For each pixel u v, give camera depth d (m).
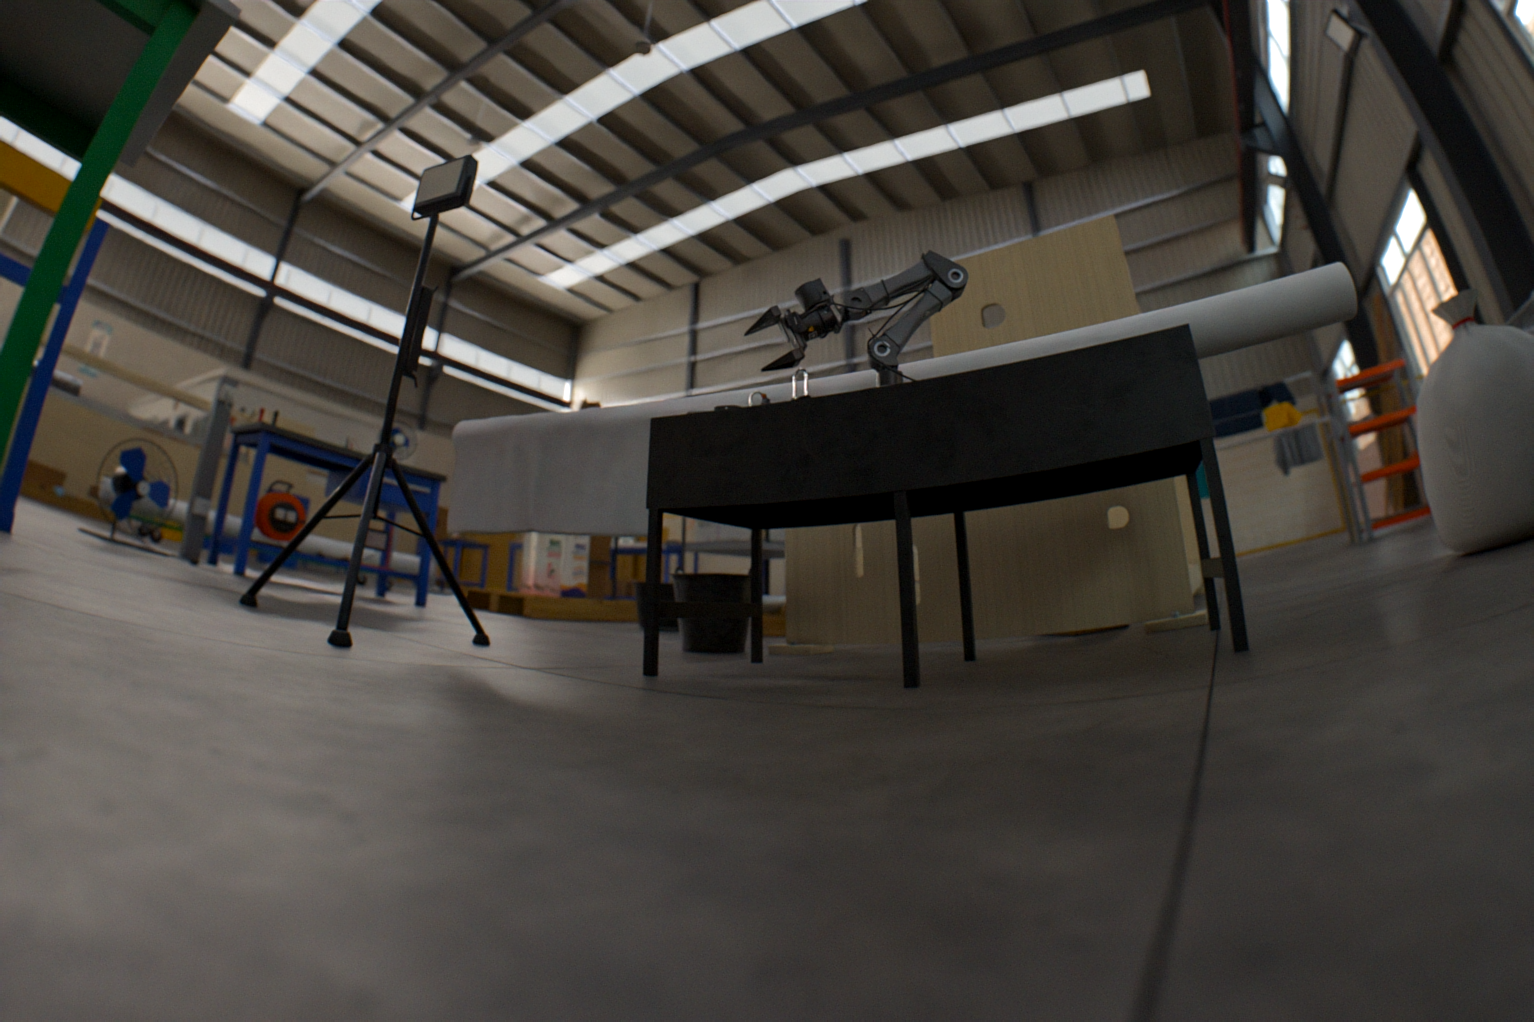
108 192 13.801
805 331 1.656
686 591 2.104
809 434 1.445
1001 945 0.195
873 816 0.401
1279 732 0.418
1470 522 1.129
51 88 0.871
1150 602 1.560
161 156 15.279
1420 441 1.376
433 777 0.417
